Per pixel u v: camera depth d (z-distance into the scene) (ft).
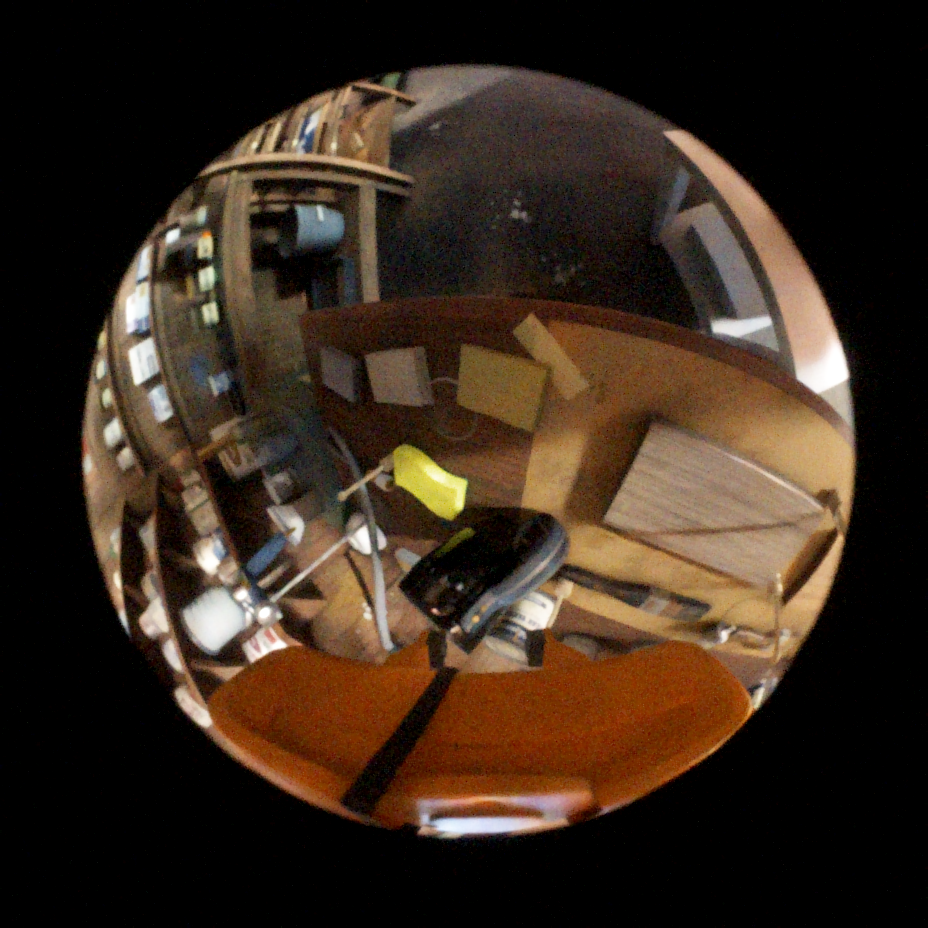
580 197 1.966
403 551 1.793
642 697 0.168
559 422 0.714
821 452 0.246
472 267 3.164
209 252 1.346
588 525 0.823
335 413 1.439
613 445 0.652
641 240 1.910
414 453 1.083
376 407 1.168
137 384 1.534
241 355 2.018
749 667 0.544
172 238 0.920
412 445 1.130
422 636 0.396
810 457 0.282
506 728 0.169
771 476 0.358
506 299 0.622
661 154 1.028
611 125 1.051
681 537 0.579
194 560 1.582
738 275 0.985
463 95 1.353
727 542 0.489
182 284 1.665
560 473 0.793
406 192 2.809
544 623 1.044
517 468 0.882
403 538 1.746
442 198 2.741
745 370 0.362
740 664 0.590
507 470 0.912
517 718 0.182
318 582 1.876
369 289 3.184
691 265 1.372
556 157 1.747
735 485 0.432
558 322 0.580
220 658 1.035
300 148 1.490
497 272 3.032
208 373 2.617
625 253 2.098
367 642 1.507
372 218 2.645
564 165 1.780
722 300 1.303
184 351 2.141
